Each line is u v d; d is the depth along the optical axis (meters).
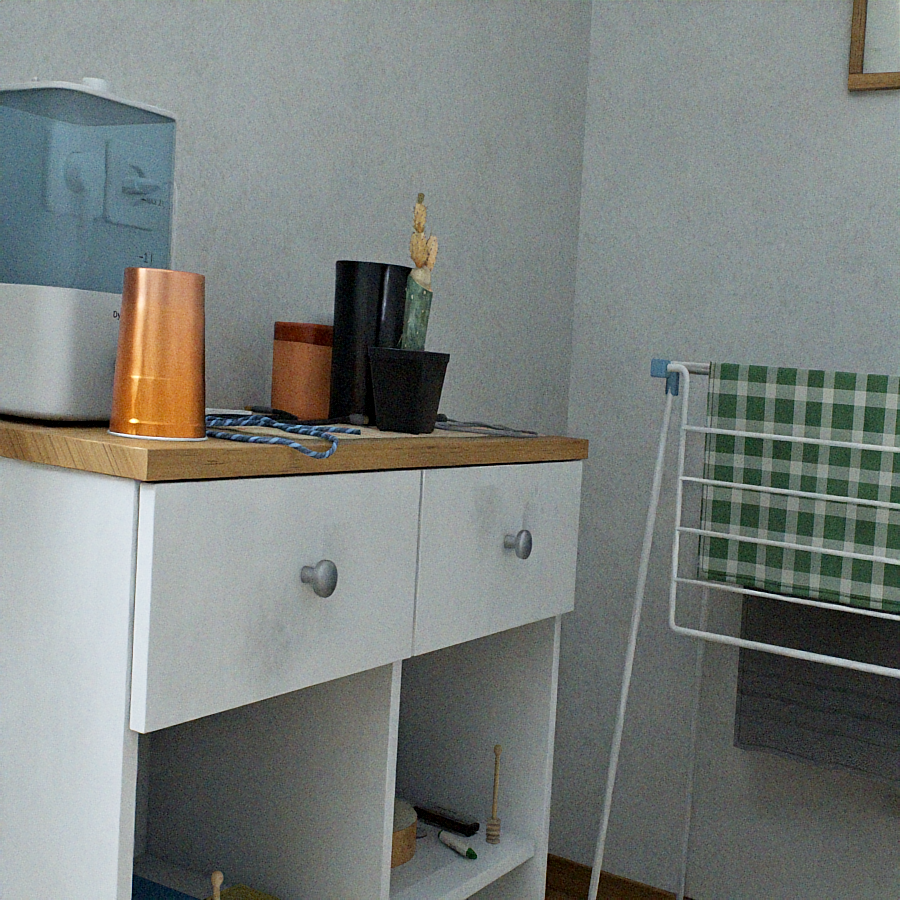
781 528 1.851
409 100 1.949
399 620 1.316
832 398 1.813
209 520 1.055
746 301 2.304
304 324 1.569
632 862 2.436
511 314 2.276
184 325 1.084
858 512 1.789
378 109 1.881
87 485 1.034
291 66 1.702
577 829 2.500
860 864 2.201
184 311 1.083
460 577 1.418
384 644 1.295
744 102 2.303
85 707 1.038
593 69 2.467
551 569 1.615
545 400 2.415
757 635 2.125
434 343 2.060
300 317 1.757
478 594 1.456
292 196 1.723
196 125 1.555
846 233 2.205
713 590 2.343
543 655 1.691
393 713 1.355
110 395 1.162
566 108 2.404
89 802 1.036
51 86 1.112
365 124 1.855
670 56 2.380
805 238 2.244
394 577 1.302
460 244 2.108
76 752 1.044
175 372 1.079
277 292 1.710
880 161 2.173
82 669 1.039
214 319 1.607
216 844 1.487
